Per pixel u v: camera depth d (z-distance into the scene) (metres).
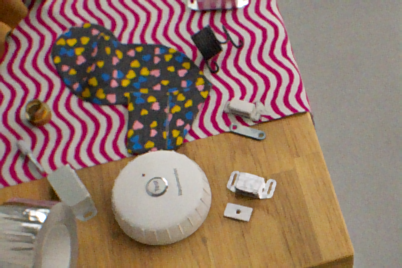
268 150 1.081
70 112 1.117
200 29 1.124
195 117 1.103
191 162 1.042
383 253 1.952
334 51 2.212
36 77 1.143
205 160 1.078
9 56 1.160
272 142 1.086
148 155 1.047
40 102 1.099
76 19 1.184
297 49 2.220
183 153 1.084
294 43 2.229
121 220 1.017
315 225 1.031
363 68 2.185
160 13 1.184
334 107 2.135
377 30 2.236
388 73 2.175
